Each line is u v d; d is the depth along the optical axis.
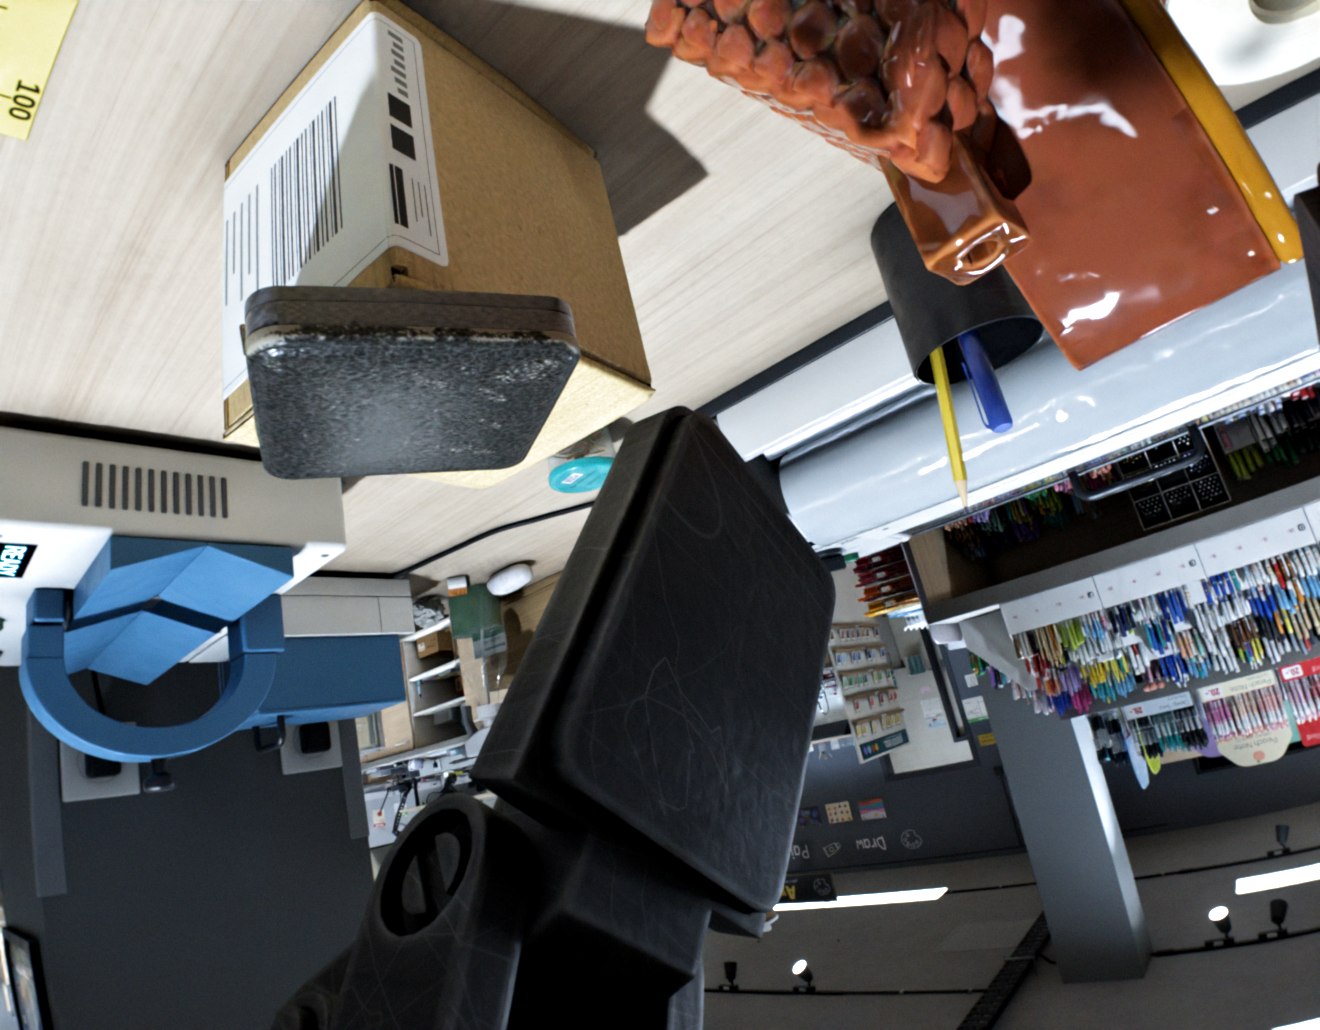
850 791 8.168
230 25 0.237
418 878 0.052
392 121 0.222
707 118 0.333
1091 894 3.807
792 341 0.556
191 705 0.885
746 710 0.066
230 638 0.604
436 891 0.051
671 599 0.061
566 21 0.270
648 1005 0.056
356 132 0.226
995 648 2.156
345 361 0.194
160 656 0.666
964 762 7.413
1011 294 0.382
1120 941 3.678
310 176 0.241
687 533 0.065
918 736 10.284
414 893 0.051
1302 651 1.611
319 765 0.971
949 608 2.012
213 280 0.357
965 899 5.973
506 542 0.874
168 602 0.558
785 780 0.069
